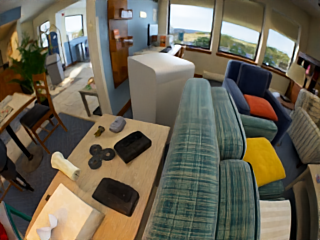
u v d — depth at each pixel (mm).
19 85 2044
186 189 260
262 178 529
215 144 375
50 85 2754
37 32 2950
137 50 1853
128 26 1395
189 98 586
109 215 255
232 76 1509
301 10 938
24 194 646
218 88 672
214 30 2264
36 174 899
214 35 2333
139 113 1341
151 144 449
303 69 874
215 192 254
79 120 1682
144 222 652
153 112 1043
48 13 2418
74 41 3927
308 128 907
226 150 371
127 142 421
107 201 263
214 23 2174
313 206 303
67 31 3290
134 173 367
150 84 926
